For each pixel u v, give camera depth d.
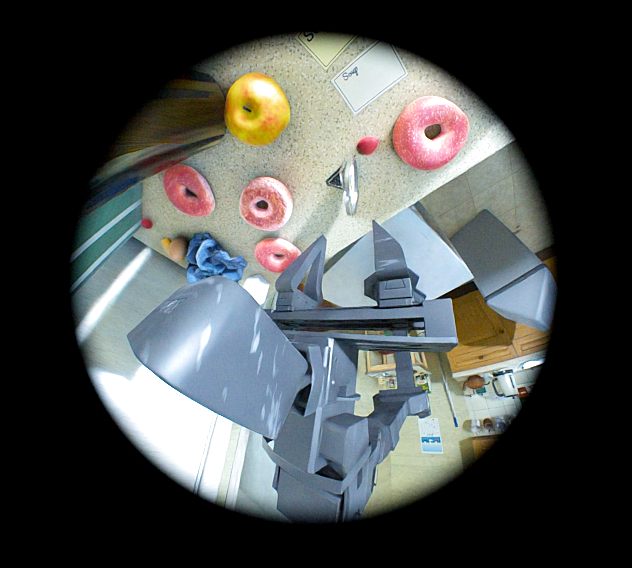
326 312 0.121
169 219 0.313
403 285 0.097
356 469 0.068
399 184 0.234
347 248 0.555
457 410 1.441
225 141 0.207
